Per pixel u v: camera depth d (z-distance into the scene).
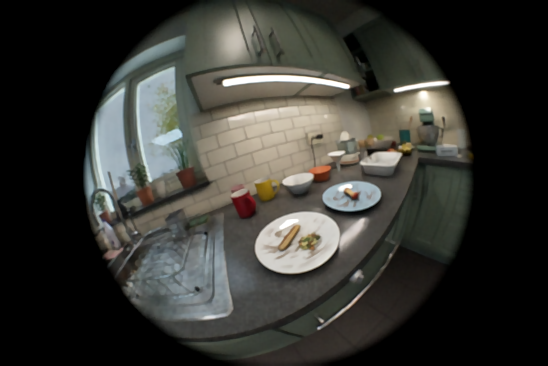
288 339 0.208
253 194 0.700
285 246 0.259
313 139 0.815
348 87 0.655
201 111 0.519
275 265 0.211
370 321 0.283
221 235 0.371
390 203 0.276
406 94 0.627
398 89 0.563
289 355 0.209
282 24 0.307
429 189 0.432
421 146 0.523
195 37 0.189
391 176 0.413
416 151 0.558
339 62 0.470
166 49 0.337
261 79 0.399
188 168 0.554
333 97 0.868
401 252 0.657
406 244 0.666
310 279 0.173
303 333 0.255
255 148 0.671
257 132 0.663
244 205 0.452
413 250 0.579
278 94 0.647
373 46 0.479
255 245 0.279
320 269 0.188
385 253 0.397
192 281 0.190
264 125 0.673
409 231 0.604
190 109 0.497
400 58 0.359
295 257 0.229
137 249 0.301
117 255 0.190
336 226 0.267
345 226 0.276
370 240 0.203
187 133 0.653
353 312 0.418
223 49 0.256
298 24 0.328
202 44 0.212
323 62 0.416
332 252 0.200
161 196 0.498
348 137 0.708
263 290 0.169
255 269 0.223
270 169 0.723
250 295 0.159
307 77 0.465
